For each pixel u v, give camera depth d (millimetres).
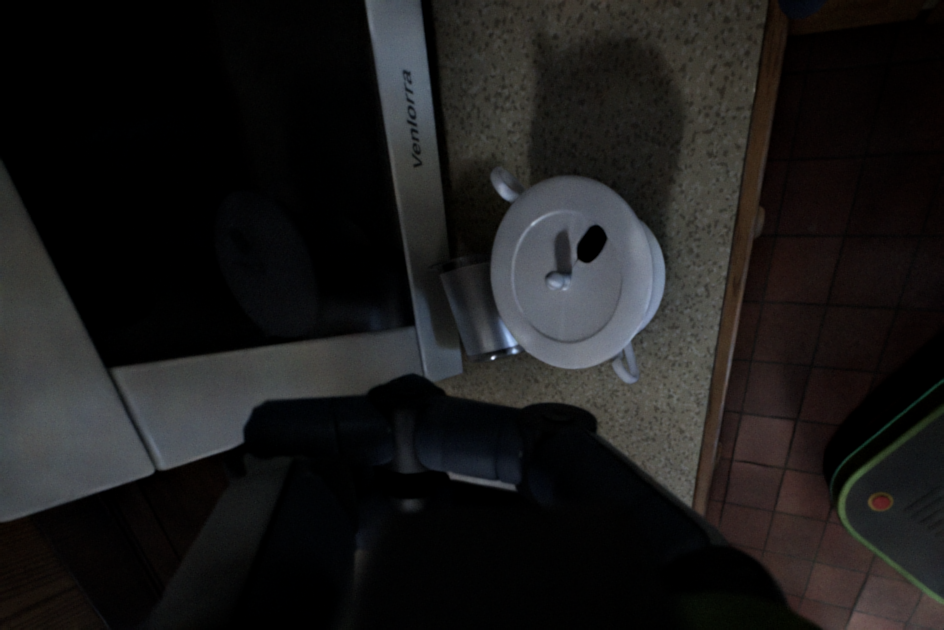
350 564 68
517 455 84
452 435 84
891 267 939
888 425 921
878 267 947
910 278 935
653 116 247
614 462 71
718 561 53
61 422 144
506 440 83
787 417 1147
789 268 1006
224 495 69
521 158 281
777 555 1328
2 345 130
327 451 79
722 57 226
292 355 214
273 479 70
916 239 905
